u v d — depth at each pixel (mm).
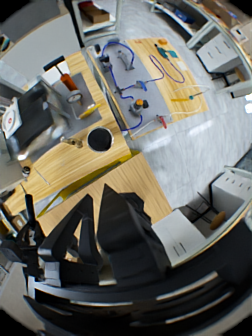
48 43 337
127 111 451
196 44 929
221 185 1340
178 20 585
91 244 75
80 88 411
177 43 995
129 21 772
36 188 479
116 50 364
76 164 491
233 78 1018
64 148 467
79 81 400
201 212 1728
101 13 445
